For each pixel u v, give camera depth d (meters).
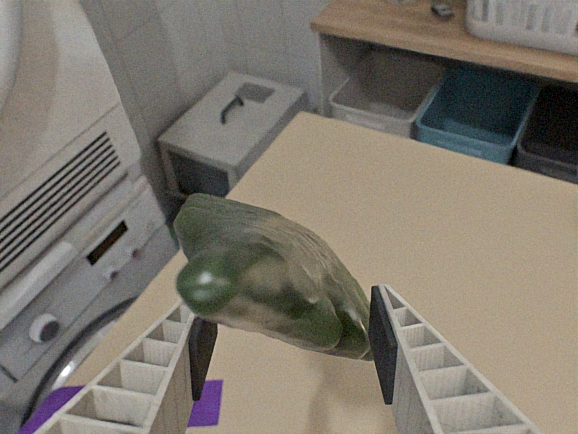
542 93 1.384
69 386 0.638
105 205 0.869
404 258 0.722
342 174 0.854
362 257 0.732
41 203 0.732
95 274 0.901
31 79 0.652
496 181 0.805
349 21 1.238
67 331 0.891
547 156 1.534
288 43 1.814
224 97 1.878
